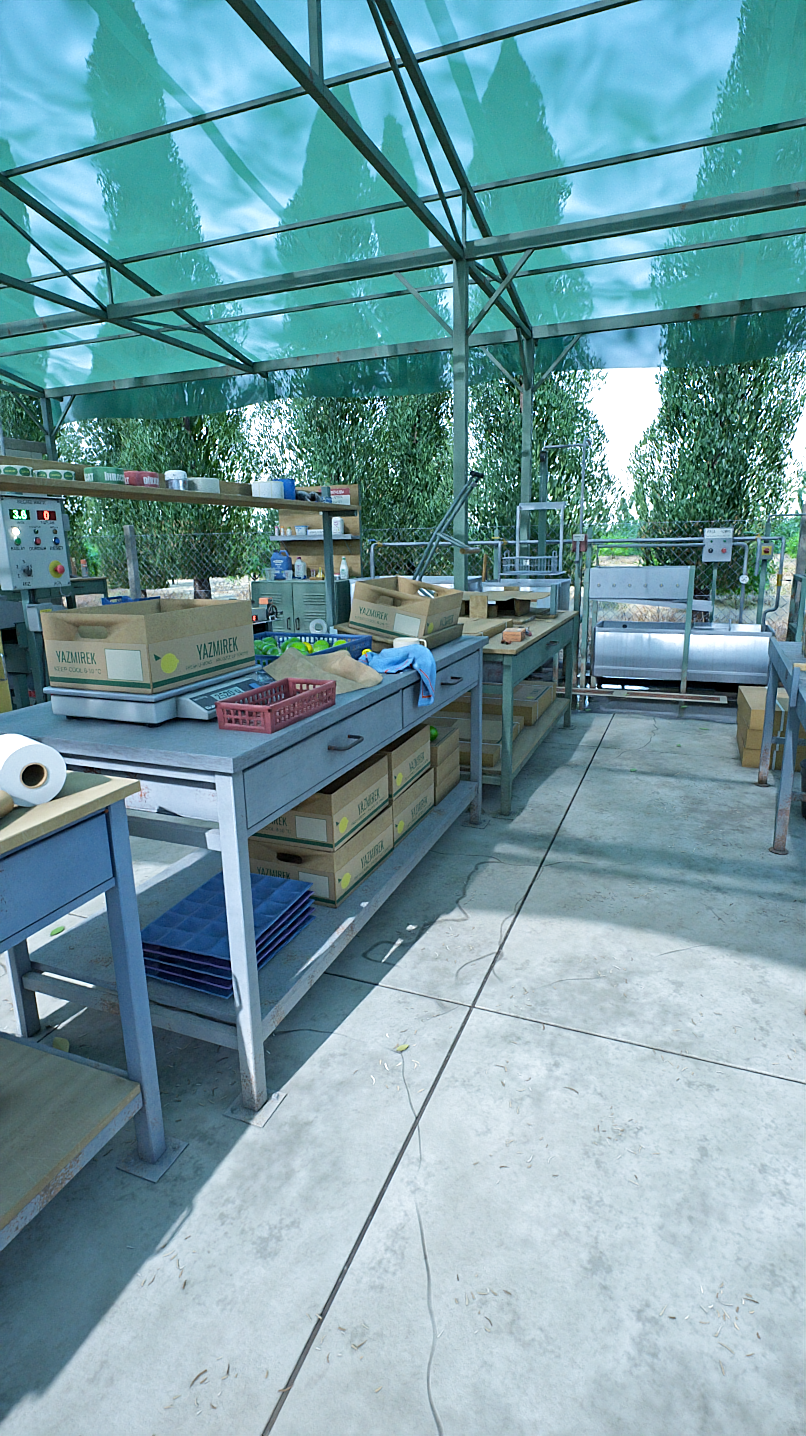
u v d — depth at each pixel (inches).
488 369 262.36
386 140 163.05
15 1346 43.70
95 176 180.31
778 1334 43.60
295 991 66.26
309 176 176.25
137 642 59.50
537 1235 50.07
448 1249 49.20
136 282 225.50
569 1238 49.82
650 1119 59.87
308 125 160.13
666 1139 57.85
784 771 106.51
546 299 225.95
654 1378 41.44
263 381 296.08
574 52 137.50
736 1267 47.64
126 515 427.73
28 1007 70.62
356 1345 43.42
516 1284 46.81
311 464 415.02
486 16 131.60
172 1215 52.06
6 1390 41.43
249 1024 59.13
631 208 180.37
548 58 139.22
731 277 209.15
